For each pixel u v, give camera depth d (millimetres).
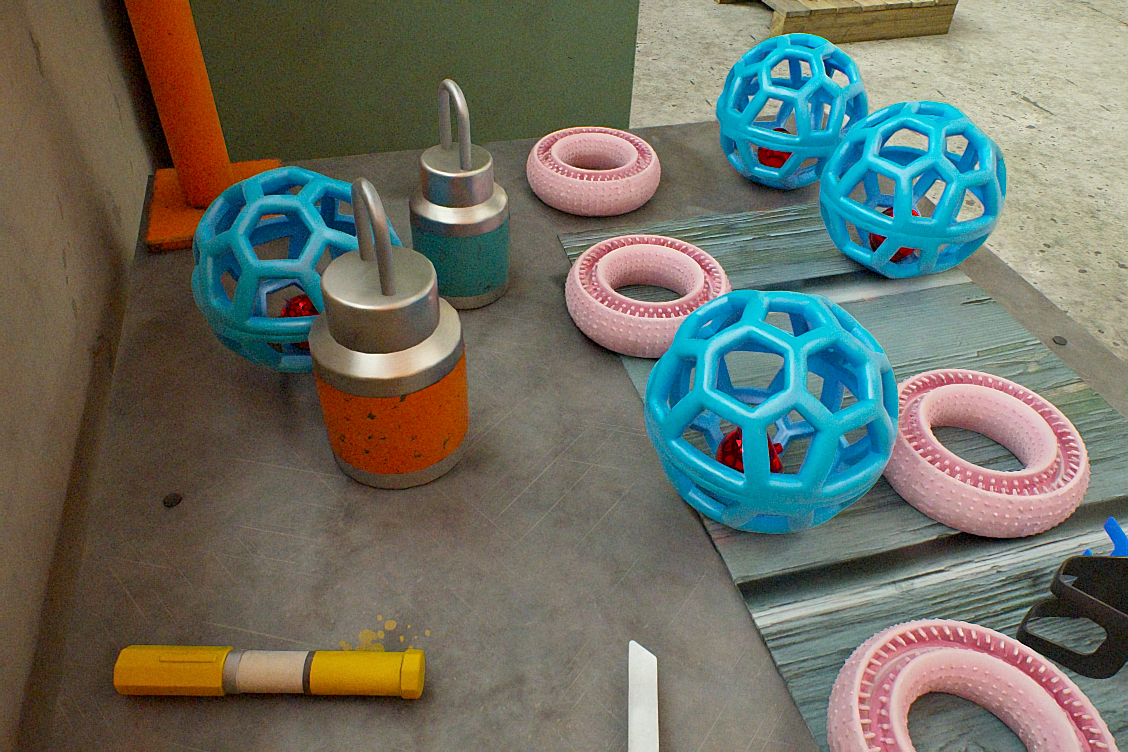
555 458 526
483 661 420
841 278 681
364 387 447
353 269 453
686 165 827
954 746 392
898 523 491
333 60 952
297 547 469
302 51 936
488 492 503
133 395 556
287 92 960
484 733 393
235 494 496
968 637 403
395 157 820
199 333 607
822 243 720
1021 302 670
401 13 939
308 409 552
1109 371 608
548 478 513
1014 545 482
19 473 495
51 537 526
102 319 704
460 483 508
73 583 549
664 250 638
